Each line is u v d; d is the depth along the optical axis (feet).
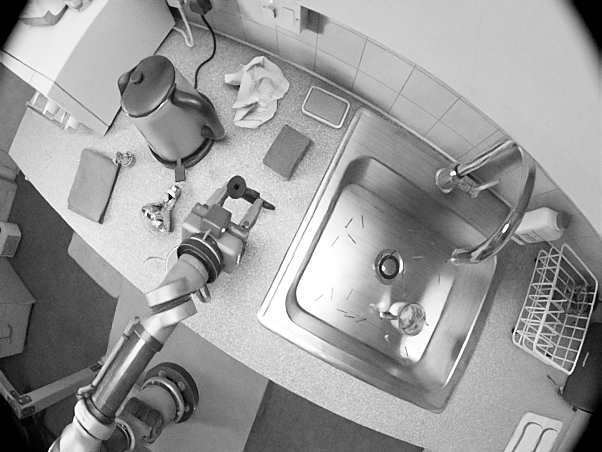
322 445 4.771
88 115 1.876
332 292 2.663
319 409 4.852
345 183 2.678
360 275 2.695
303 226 2.159
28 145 2.227
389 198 2.672
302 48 2.054
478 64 0.299
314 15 1.657
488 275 2.191
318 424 4.819
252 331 2.092
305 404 4.860
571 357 2.062
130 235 2.148
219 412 2.547
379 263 2.686
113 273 5.041
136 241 2.144
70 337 4.872
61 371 4.772
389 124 2.248
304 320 2.336
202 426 2.525
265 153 2.223
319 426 4.815
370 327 2.648
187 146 2.000
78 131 2.239
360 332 2.643
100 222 2.137
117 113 2.255
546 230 1.672
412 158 2.228
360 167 2.420
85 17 1.414
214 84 2.281
